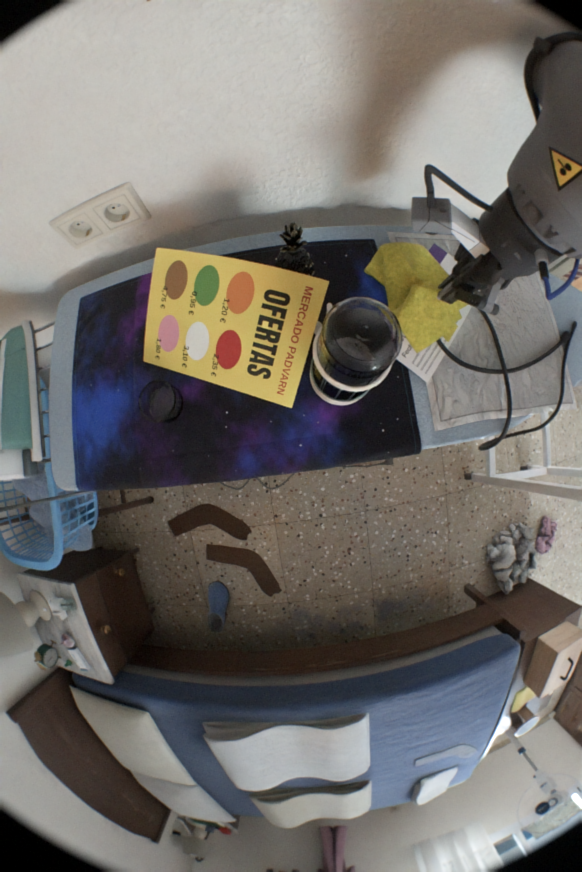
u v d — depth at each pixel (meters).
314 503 1.187
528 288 0.343
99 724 0.498
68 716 0.484
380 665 0.792
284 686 0.742
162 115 0.162
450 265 0.343
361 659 0.814
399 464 1.196
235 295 0.282
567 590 1.122
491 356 0.335
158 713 0.614
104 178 0.220
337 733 0.563
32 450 0.312
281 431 0.329
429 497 1.184
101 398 0.334
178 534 1.173
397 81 0.142
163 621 1.144
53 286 0.387
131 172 0.229
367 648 0.873
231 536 1.179
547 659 0.597
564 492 0.582
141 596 1.005
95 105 0.111
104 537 1.177
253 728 0.591
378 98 0.170
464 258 0.238
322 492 1.190
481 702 0.607
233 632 1.142
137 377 0.335
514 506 1.174
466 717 0.602
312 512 1.184
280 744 0.584
